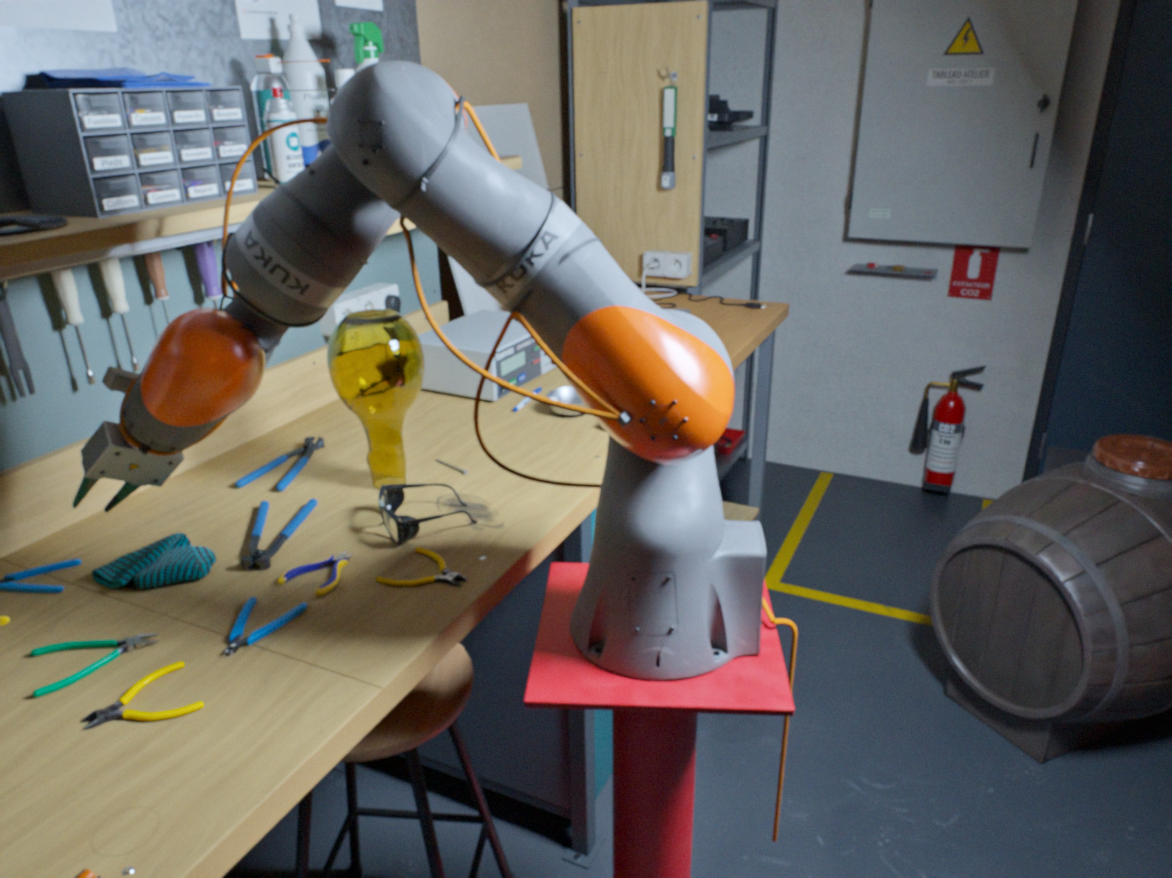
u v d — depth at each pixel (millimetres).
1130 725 2199
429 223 919
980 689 2165
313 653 1059
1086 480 2091
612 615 1103
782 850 1866
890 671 2419
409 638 1084
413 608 1146
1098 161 2836
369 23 1617
